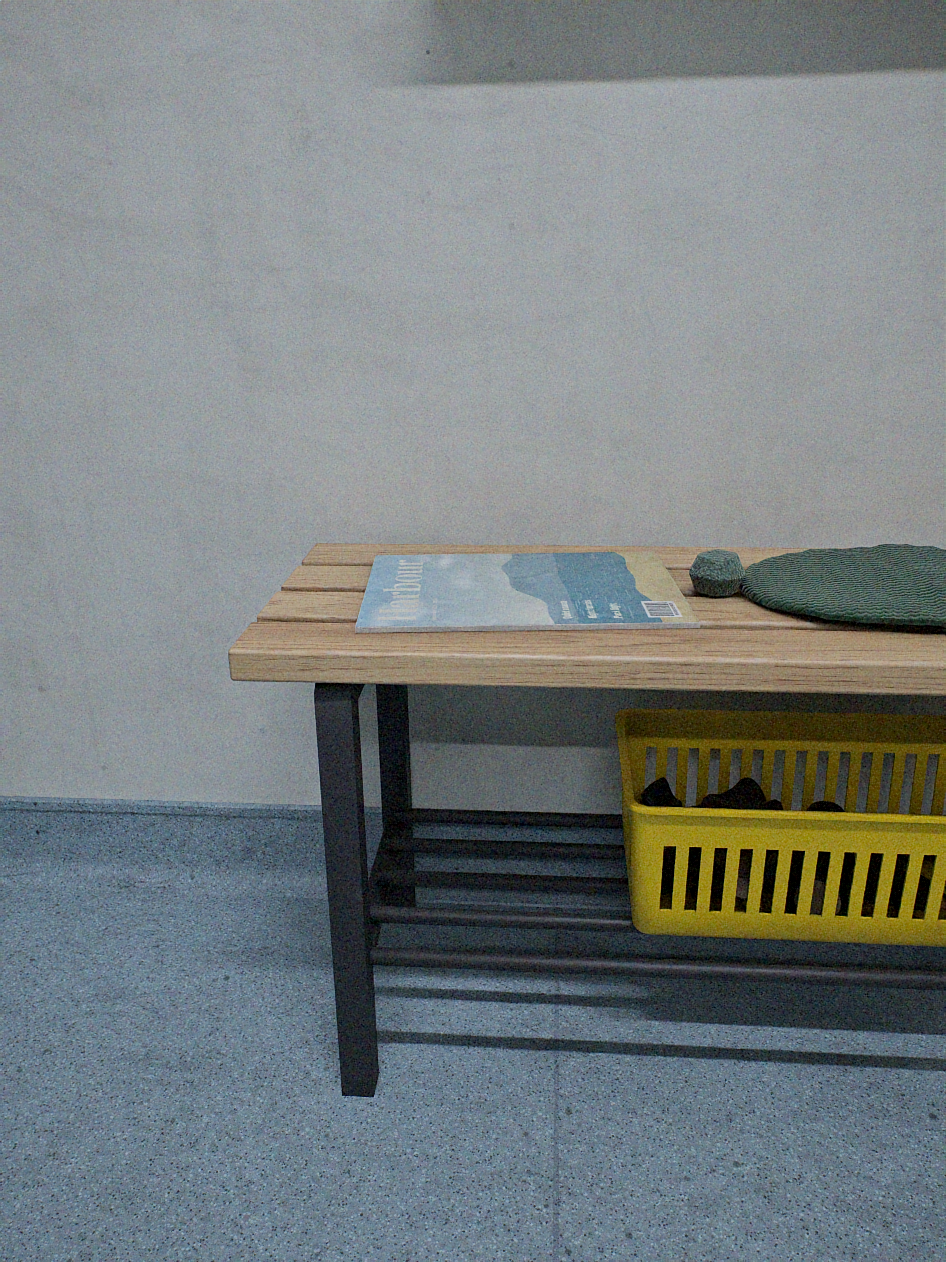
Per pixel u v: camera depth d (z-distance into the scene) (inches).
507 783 48.06
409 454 43.00
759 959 45.06
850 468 41.71
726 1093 37.99
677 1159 35.29
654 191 38.73
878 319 39.65
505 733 47.16
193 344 42.16
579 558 39.88
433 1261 31.87
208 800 49.74
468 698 46.70
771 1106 37.40
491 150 38.71
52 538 45.66
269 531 44.70
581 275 39.98
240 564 45.35
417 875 41.28
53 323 42.34
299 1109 37.55
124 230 40.82
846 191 38.20
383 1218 33.30
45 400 43.50
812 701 45.36
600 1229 32.83
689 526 43.09
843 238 38.76
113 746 49.13
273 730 48.11
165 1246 32.49
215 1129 36.76
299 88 38.52
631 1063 39.44
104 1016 42.27
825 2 36.19
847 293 39.42
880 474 41.69
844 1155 35.37
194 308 41.65
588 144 38.36
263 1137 36.40
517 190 39.12
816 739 42.01
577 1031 41.07
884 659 30.34
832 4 36.19
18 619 47.19
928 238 38.53
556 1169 34.95
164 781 49.57
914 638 31.91
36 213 40.88
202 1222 33.27
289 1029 41.41
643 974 35.96
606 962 36.10
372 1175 34.84
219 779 49.28
